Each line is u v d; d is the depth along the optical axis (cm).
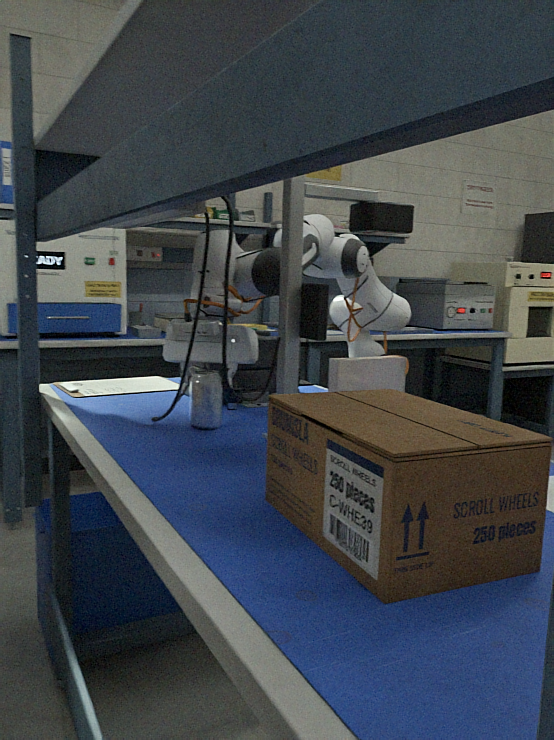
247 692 50.3
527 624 57.4
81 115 118.5
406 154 453.1
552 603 18.3
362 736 42.6
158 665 191.1
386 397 85.7
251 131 45.1
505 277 428.8
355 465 64.3
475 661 51.5
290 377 115.1
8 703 172.3
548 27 22.9
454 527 62.2
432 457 59.8
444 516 61.4
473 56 26.1
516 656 52.4
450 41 27.3
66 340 283.9
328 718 44.6
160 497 87.1
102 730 163.3
